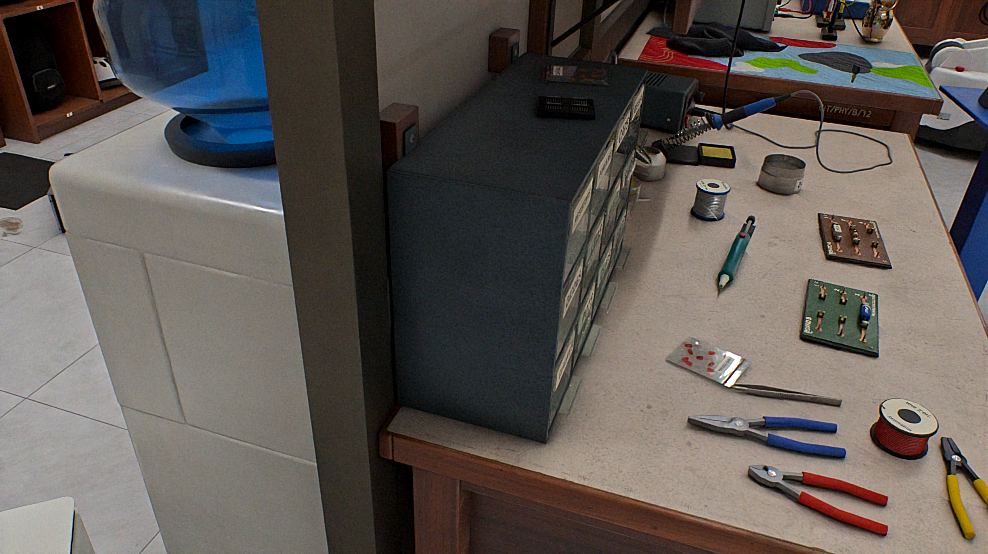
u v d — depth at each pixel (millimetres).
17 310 2213
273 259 748
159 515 1081
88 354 2050
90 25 3847
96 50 3917
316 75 538
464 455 725
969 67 3469
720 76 1648
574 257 699
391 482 819
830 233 1135
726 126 1506
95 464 1712
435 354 728
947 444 750
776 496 694
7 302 2246
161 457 1001
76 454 1735
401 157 664
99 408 1870
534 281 646
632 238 1114
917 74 1680
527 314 667
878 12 1880
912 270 1064
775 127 1551
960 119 3468
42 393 1909
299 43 529
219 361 858
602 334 903
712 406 799
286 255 739
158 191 759
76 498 1626
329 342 674
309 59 533
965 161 3516
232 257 765
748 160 1392
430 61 751
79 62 3479
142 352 897
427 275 681
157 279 821
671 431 763
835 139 1504
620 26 1698
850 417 792
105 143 843
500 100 808
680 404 799
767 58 1744
